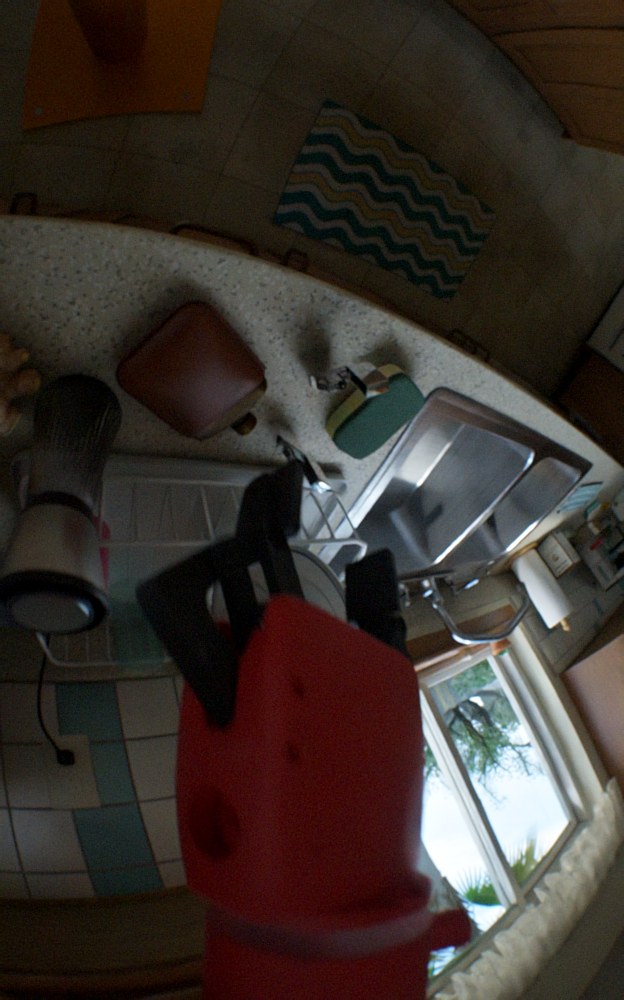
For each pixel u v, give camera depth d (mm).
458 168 832
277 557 118
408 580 845
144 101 463
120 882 276
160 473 361
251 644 95
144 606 89
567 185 887
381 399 351
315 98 583
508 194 929
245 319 273
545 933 254
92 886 252
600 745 771
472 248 1110
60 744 393
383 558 194
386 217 954
